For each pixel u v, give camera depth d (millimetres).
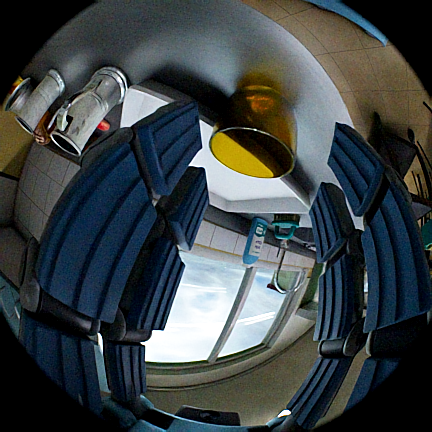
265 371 938
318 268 1643
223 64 101
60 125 59
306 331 2150
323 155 186
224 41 66
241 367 922
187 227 53
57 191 309
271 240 946
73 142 97
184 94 154
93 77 74
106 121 231
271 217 648
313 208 61
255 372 945
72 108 69
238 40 61
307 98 108
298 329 1663
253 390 484
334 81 401
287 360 1149
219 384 663
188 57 94
